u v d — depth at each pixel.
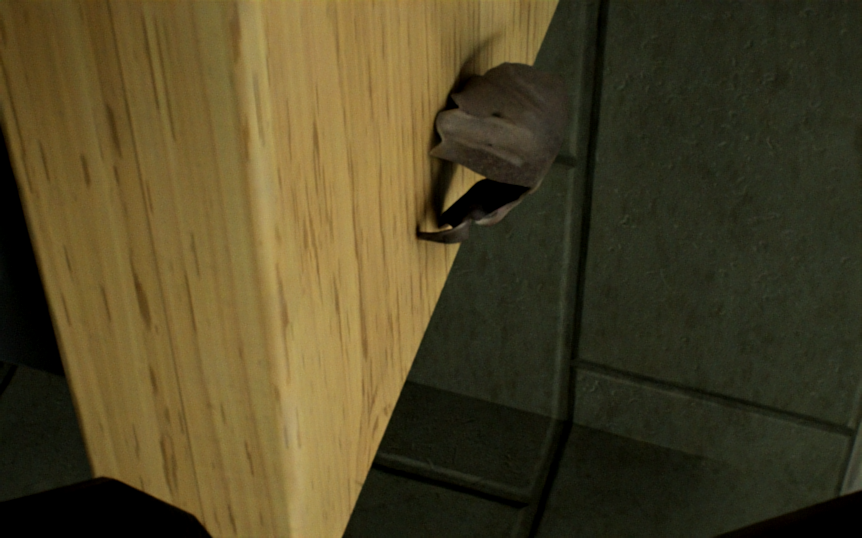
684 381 1.300
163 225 0.261
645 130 1.131
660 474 1.349
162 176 0.253
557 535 1.317
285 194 0.257
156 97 0.241
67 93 0.247
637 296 1.248
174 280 0.271
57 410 1.388
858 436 1.285
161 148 0.249
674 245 1.199
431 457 1.359
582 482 1.345
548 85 0.350
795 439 1.309
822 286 1.184
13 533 0.053
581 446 1.364
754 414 1.303
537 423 1.378
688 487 1.341
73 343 0.292
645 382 1.315
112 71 0.240
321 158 0.270
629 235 1.206
